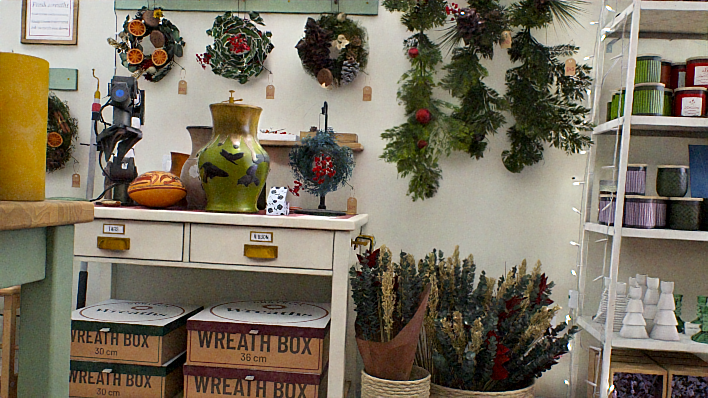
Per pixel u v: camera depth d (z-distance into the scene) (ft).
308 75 7.865
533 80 7.622
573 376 7.431
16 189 2.150
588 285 7.604
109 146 6.598
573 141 7.061
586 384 7.626
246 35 7.668
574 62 6.998
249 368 6.329
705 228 6.381
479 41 7.078
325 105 7.110
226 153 6.209
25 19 8.151
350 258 6.507
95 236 6.349
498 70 7.657
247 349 6.327
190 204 6.946
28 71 2.159
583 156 7.584
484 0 7.389
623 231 6.206
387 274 5.943
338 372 6.135
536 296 6.973
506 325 6.443
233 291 7.997
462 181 7.717
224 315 6.634
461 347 6.197
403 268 6.025
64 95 8.153
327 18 7.490
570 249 7.616
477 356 6.050
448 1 7.696
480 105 7.334
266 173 6.499
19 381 2.292
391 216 7.802
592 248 7.593
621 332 6.381
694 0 6.120
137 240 6.311
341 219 6.112
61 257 2.310
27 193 2.176
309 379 6.271
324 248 6.144
